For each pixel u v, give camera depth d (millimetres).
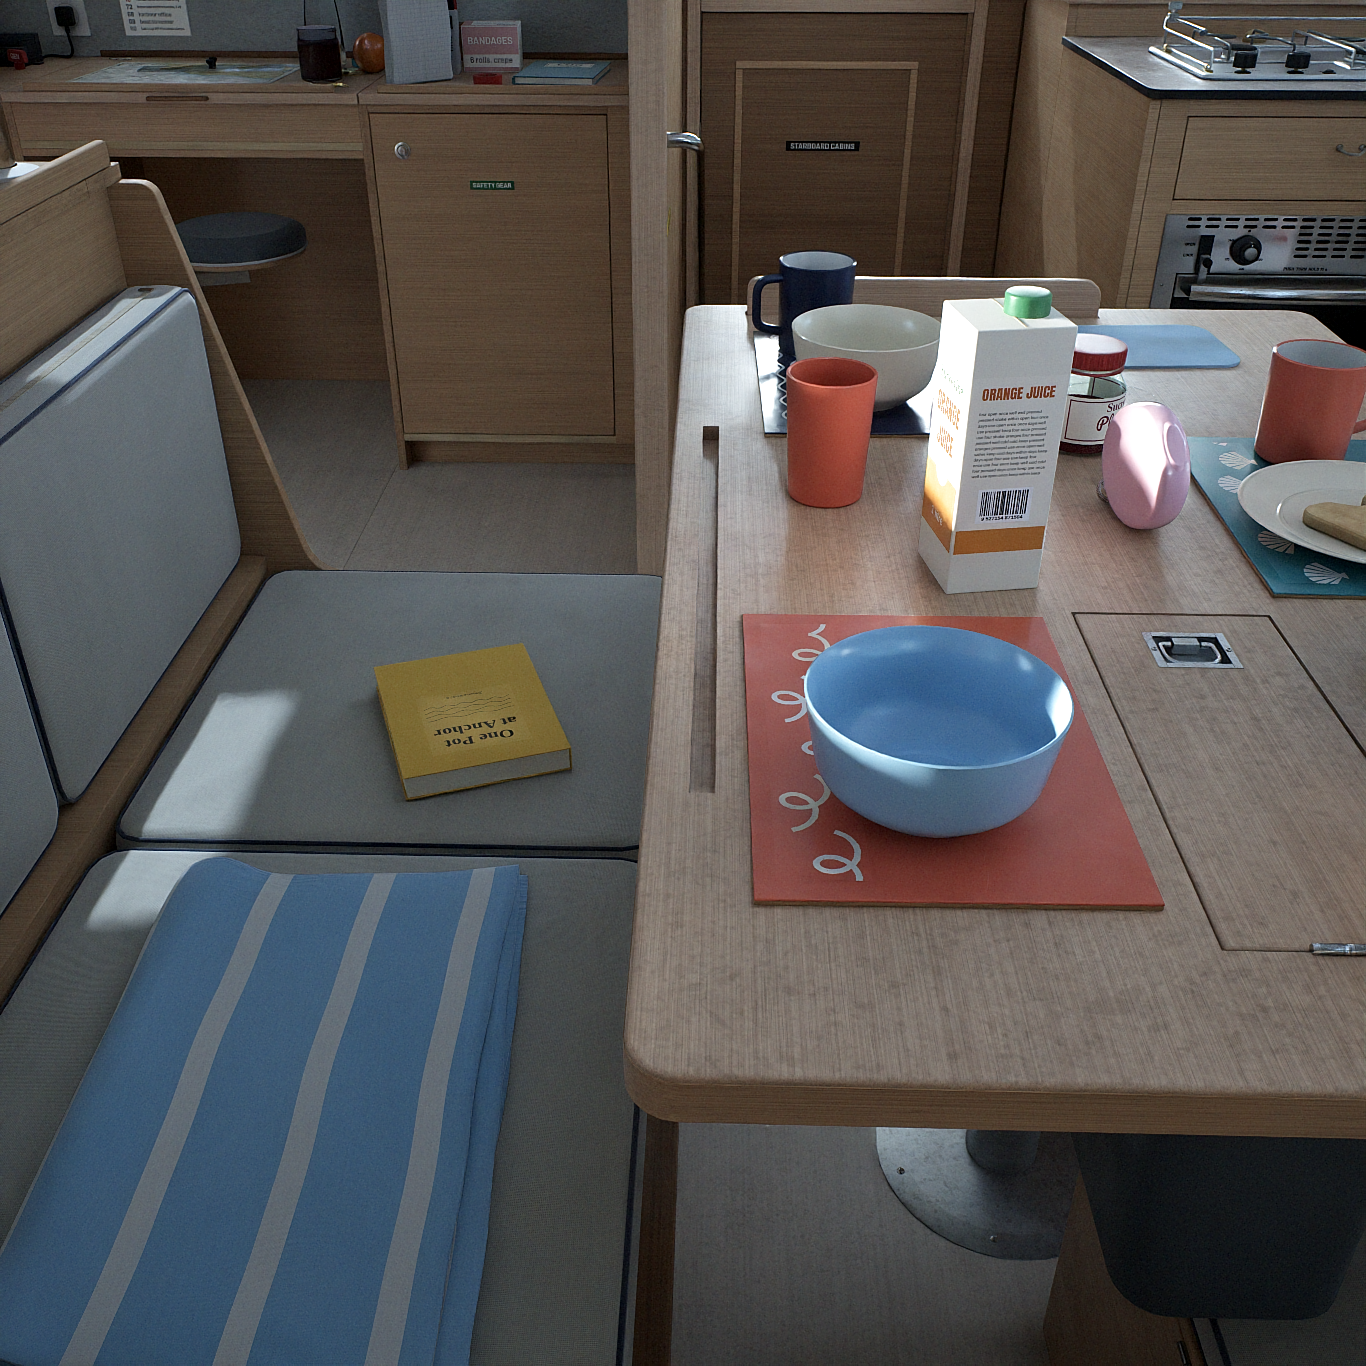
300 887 1182
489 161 2727
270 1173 927
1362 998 643
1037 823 749
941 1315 1323
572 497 2958
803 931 682
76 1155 917
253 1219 896
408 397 2993
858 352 1220
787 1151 1488
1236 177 2149
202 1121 964
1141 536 1068
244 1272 861
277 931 1131
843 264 1419
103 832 1284
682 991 647
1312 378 1122
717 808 768
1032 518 962
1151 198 2170
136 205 1511
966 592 987
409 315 2897
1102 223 2343
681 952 669
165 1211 900
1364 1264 909
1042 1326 1313
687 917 691
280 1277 857
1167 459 1011
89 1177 908
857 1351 1292
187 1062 1009
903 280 1536
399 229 2803
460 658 1480
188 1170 928
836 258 1423
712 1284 1351
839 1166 1471
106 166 1475
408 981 1080
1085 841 736
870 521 1091
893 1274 1361
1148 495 1035
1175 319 1548
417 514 2883
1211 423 1274
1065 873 713
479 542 2769
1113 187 2281
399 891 1177
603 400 2984
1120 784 788
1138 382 1369
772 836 739
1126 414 1053
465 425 3024
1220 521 1091
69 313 1420
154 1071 992
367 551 2733
